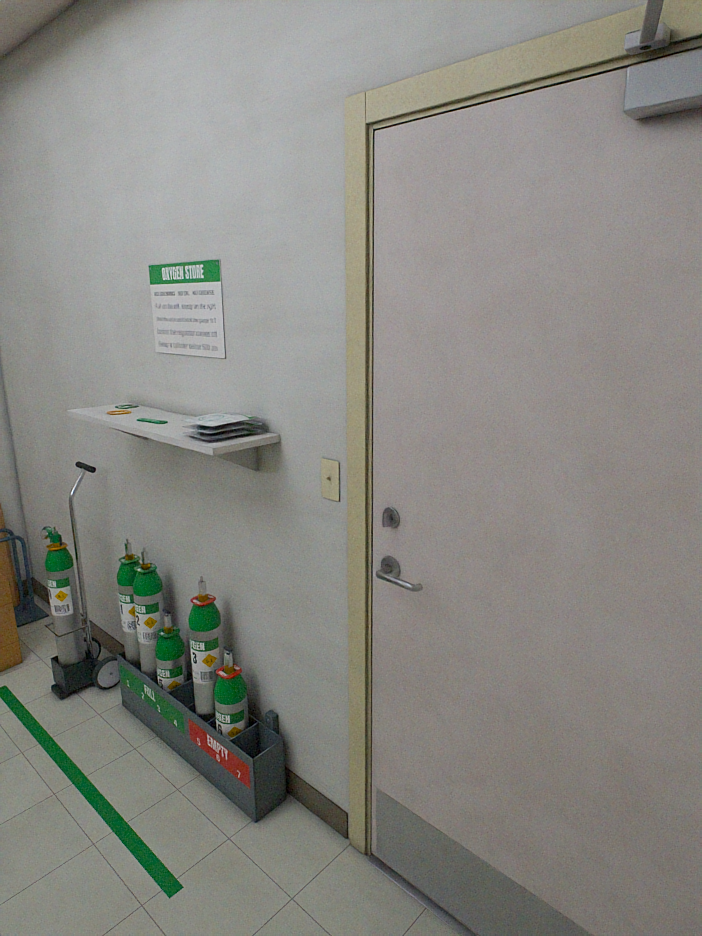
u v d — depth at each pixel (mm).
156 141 1947
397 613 1618
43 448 3112
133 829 1994
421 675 1601
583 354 1152
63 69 2257
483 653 1448
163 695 2314
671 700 1164
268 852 1909
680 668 1141
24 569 3579
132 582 2418
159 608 2375
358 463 1591
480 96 1191
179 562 2369
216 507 2115
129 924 1688
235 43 1622
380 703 1732
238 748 2005
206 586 2264
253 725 2116
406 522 1535
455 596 1473
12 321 3071
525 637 1360
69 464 2922
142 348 2251
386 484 1557
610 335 1112
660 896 1256
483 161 1215
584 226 1107
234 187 1734
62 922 1694
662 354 1059
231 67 1649
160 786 2172
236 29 1609
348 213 1455
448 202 1285
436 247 1325
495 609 1401
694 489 1065
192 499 2214
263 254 1705
